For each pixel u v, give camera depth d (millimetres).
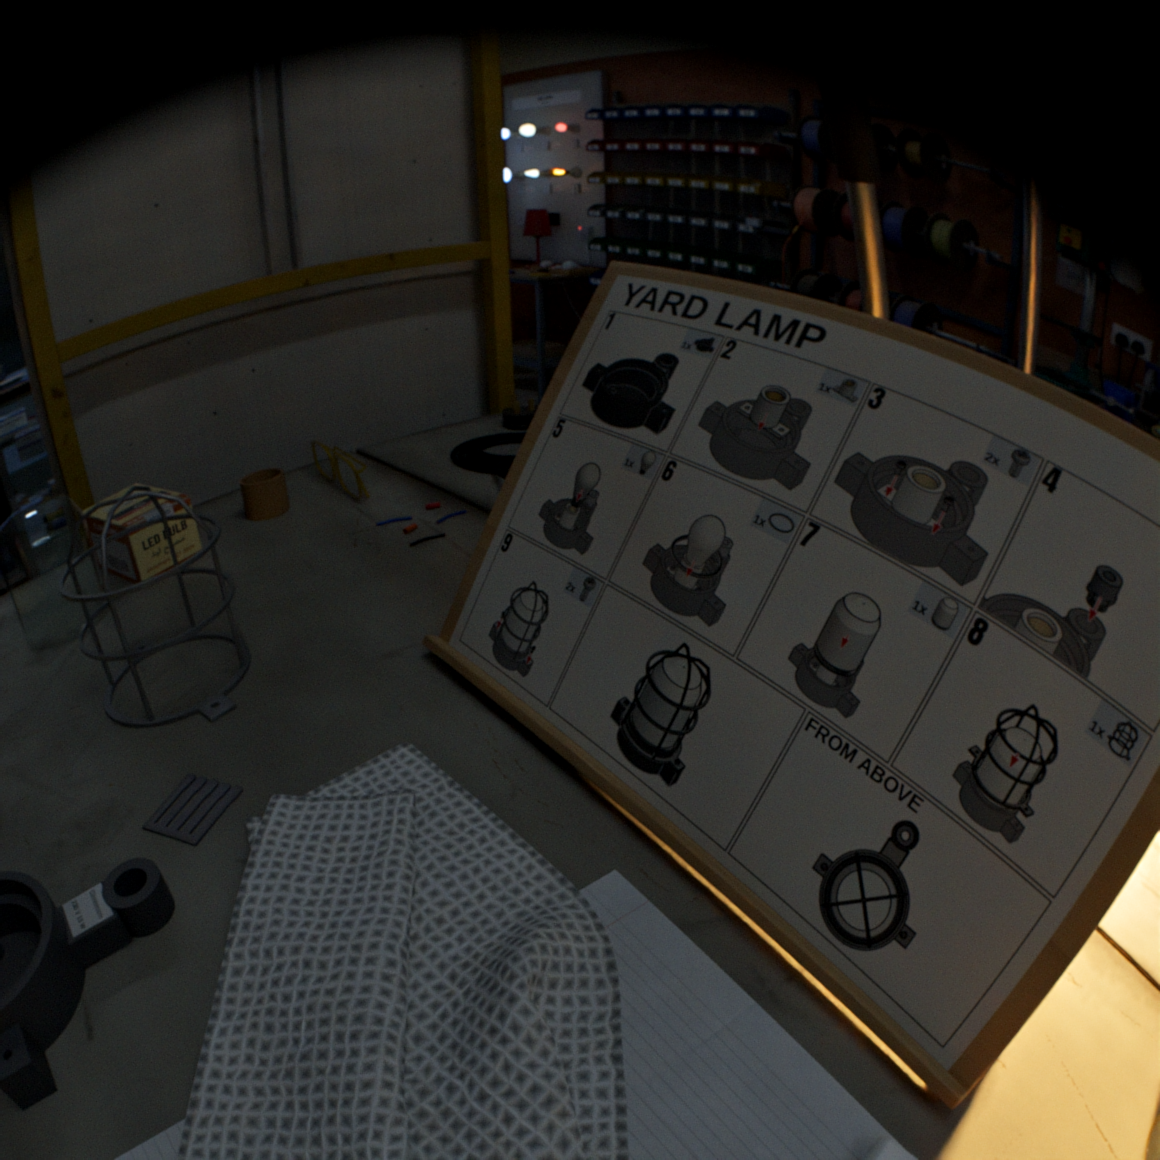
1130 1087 341
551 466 477
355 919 409
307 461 1055
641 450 427
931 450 307
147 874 419
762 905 405
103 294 683
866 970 372
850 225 1765
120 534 524
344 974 386
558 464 473
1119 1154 318
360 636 601
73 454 784
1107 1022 367
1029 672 296
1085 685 278
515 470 501
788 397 354
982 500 295
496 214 841
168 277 719
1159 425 1336
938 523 314
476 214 873
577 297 3315
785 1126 347
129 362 782
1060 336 1646
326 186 727
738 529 392
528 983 368
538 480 487
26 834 483
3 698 595
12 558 1833
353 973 385
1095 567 263
